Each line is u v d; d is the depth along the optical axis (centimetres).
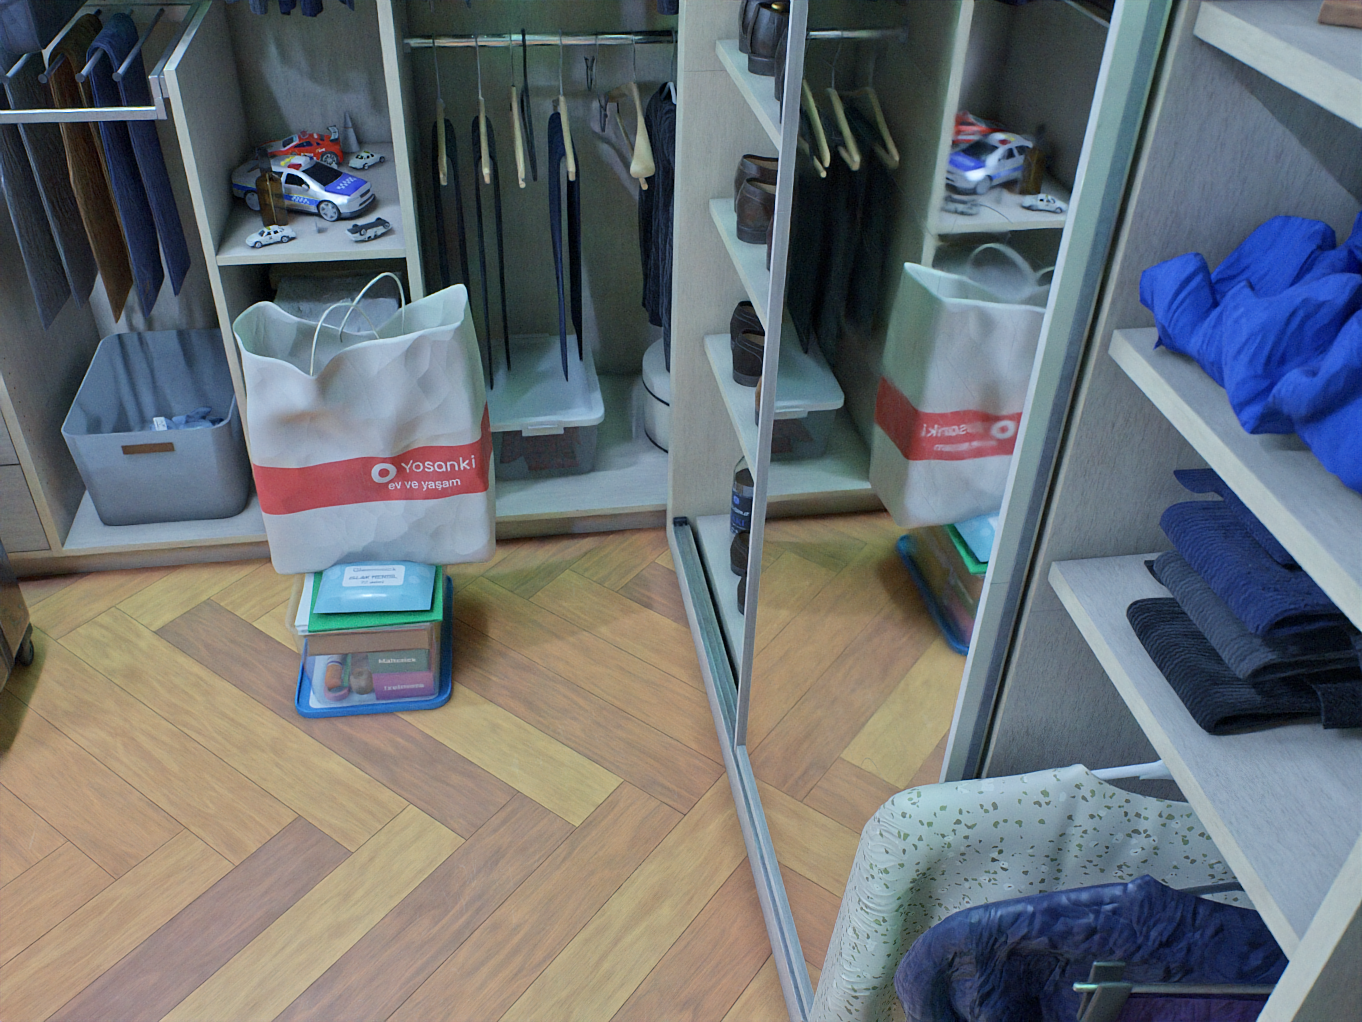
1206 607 79.4
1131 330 81.4
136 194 236.9
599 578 262.6
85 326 277.4
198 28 221.6
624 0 261.3
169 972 184.7
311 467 209.9
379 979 184.6
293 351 216.9
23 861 200.2
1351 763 77.4
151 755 219.3
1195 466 90.1
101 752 219.5
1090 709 104.7
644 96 274.3
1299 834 72.7
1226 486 80.5
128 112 204.8
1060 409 85.3
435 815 209.9
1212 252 79.2
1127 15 69.5
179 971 184.9
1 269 231.4
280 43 255.3
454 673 238.1
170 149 264.4
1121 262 78.6
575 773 218.3
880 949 109.2
